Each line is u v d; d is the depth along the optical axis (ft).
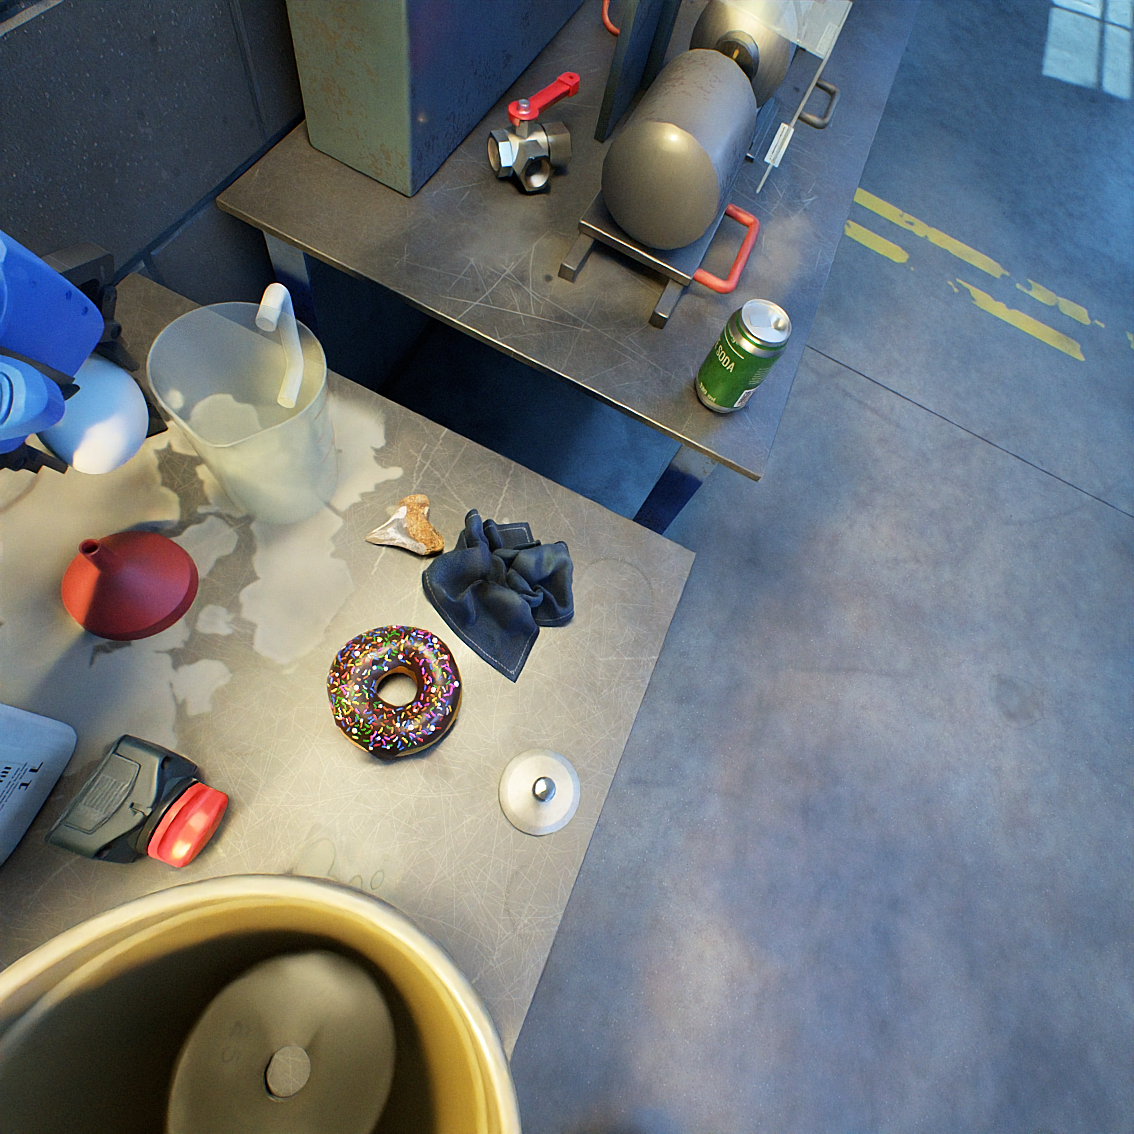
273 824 1.534
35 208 1.663
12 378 0.839
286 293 1.604
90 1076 1.085
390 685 1.721
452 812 1.639
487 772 1.697
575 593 1.955
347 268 2.223
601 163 2.754
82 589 1.535
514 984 1.529
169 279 2.182
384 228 2.321
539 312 2.346
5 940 1.345
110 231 1.888
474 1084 0.988
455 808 1.645
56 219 1.726
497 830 1.649
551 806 1.677
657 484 2.801
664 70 2.330
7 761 1.268
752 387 2.216
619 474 4.540
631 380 2.328
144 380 1.879
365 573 1.821
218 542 1.754
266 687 1.644
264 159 2.307
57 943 0.826
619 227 2.462
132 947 0.954
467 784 1.674
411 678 1.742
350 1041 1.383
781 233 2.871
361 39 1.976
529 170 2.572
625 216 2.337
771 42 2.638
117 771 1.308
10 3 1.438
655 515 3.009
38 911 1.374
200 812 1.383
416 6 1.890
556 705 1.810
